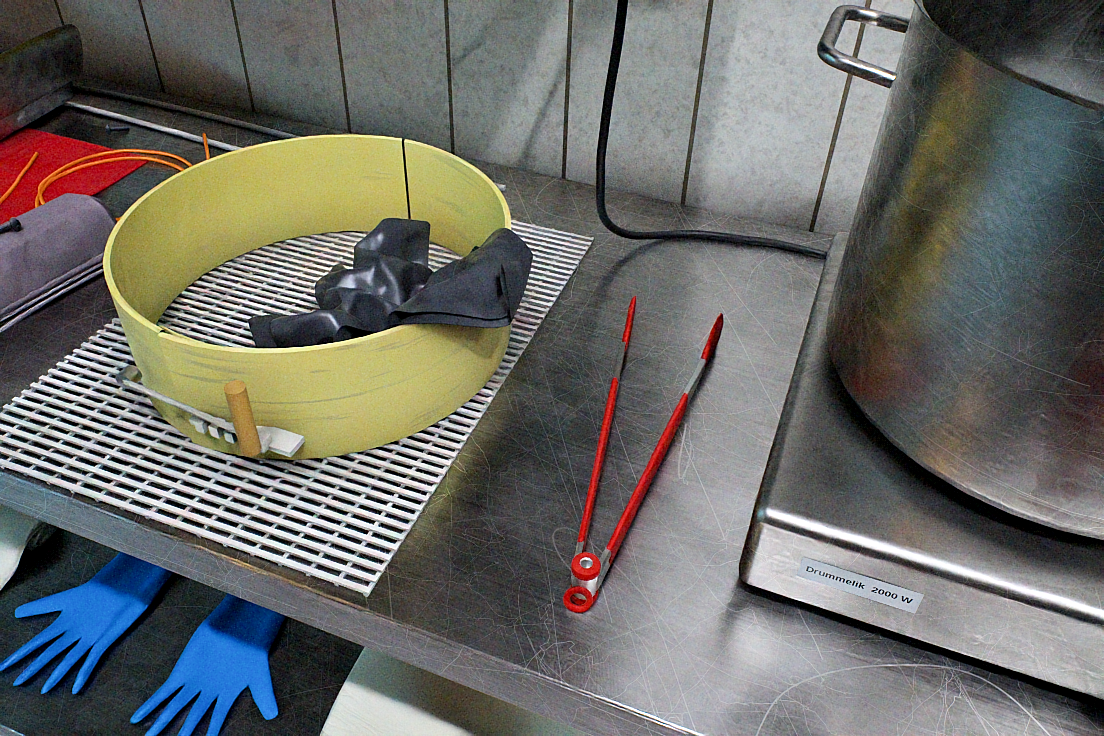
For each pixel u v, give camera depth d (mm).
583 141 843
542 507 551
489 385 630
